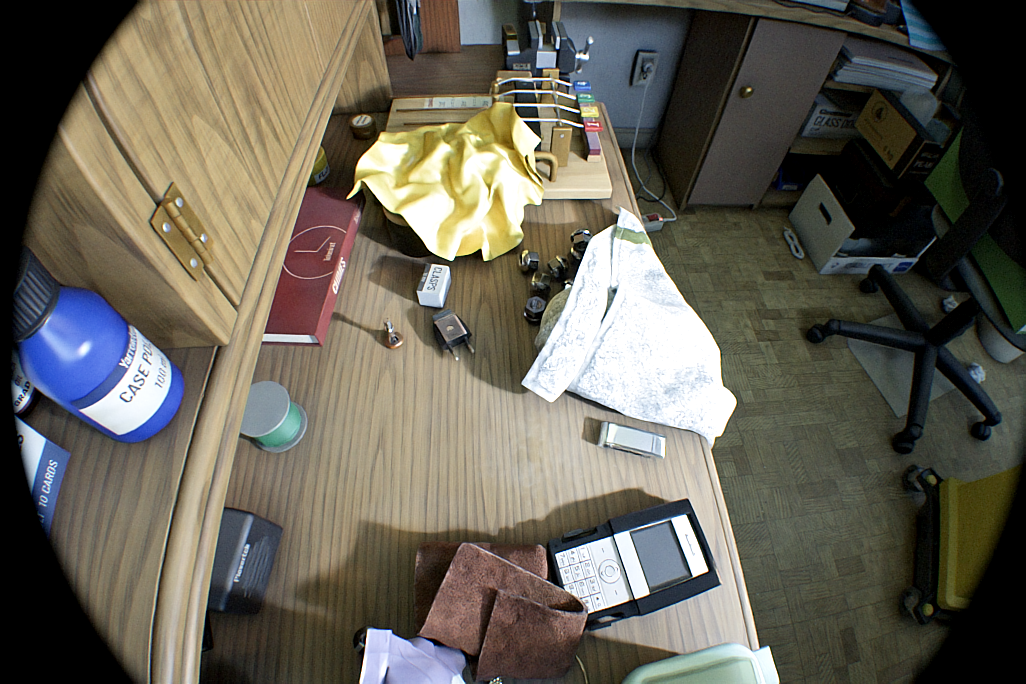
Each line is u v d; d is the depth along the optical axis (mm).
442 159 466
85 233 152
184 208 187
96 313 157
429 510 365
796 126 1271
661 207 1576
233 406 228
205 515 197
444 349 442
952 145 859
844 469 1087
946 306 1368
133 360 175
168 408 199
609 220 552
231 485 367
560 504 371
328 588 329
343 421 402
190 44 184
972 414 1177
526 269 490
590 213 557
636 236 511
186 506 184
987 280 816
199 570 185
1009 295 744
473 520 362
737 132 1286
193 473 192
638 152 1744
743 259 1459
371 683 207
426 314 468
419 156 488
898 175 1101
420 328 458
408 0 566
